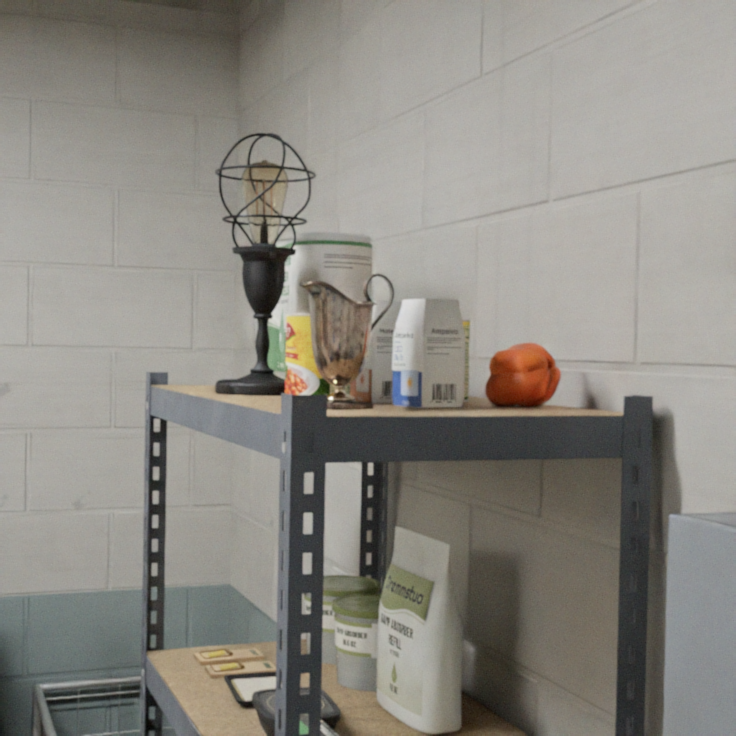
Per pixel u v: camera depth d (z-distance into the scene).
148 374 1.779
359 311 1.199
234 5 2.965
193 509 2.964
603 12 1.353
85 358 2.854
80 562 2.862
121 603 2.901
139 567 2.915
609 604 1.326
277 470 2.596
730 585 0.959
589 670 1.364
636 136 1.286
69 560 2.852
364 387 1.349
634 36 1.292
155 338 2.915
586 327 1.379
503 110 1.587
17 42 2.776
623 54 1.312
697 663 0.999
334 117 2.255
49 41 2.803
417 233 1.869
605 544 1.339
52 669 2.845
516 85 1.553
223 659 1.744
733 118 1.131
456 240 1.724
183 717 1.517
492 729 1.467
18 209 2.788
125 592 2.905
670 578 1.036
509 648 1.552
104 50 2.850
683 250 1.203
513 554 1.545
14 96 2.779
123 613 2.904
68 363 2.840
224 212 2.969
